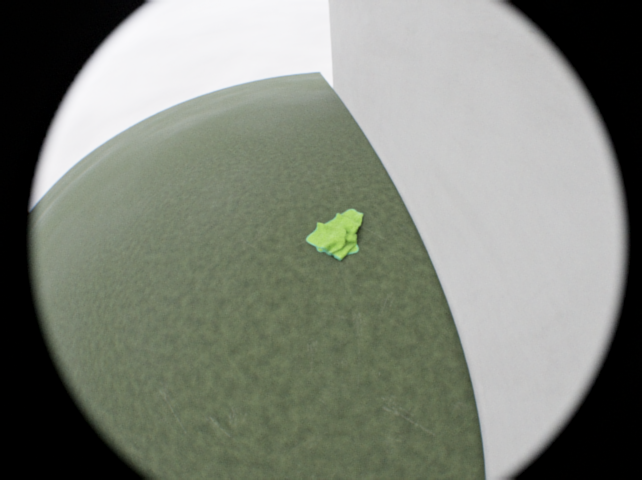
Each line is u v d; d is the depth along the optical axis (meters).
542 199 0.246
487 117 0.345
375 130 1.341
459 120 0.455
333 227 0.863
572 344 0.158
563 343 0.179
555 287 0.220
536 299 0.266
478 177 0.434
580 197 0.159
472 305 0.491
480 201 0.441
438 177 0.641
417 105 0.676
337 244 0.810
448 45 0.368
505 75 0.239
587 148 0.124
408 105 0.754
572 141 0.149
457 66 0.376
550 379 0.183
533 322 0.266
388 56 0.806
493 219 0.399
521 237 0.312
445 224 0.634
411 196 0.902
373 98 1.243
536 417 0.176
